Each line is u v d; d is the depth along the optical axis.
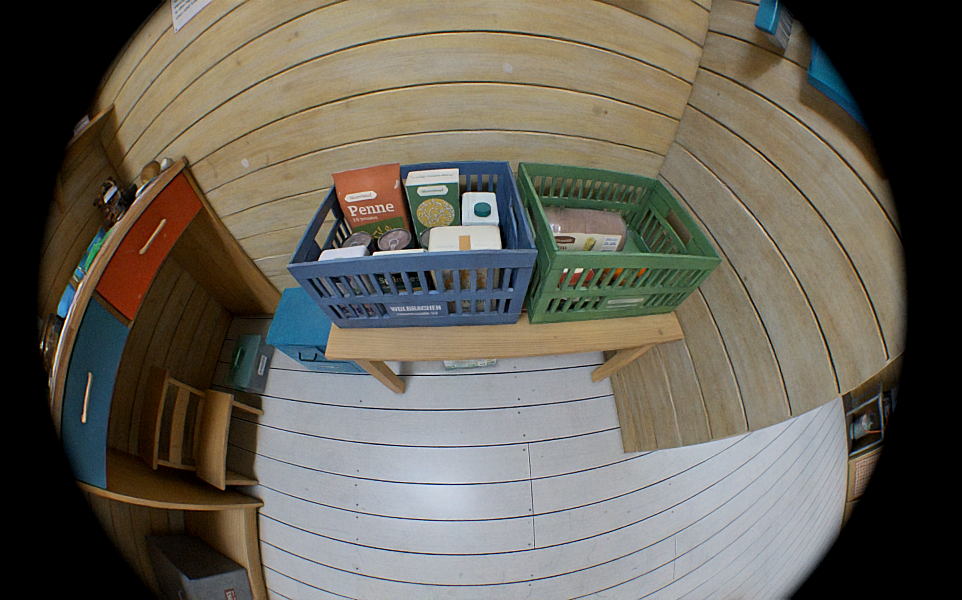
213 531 0.372
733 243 0.340
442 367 0.952
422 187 0.475
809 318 0.163
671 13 0.164
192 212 0.446
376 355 0.495
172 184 0.337
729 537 0.396
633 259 0.358
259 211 0.597
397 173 0.465
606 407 0.845
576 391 0.888
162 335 0.565
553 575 0.505
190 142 0.320
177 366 0.635
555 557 0.548
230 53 0.188
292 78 0.311
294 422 0.803
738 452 0.632
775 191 0.204
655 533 0.534
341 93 0.376
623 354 0.697
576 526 0.608
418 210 0.525
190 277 0.751
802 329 0.178
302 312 0.745
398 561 0.544
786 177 0.170
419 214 0.535
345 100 0.393
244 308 1.028
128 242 0.219
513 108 0.443
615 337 0.511
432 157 0.544
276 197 0.571
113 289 0.181
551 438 0.796
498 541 0.599
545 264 0.400
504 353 0.498
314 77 0.327
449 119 0.464
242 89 0.281
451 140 0.509
